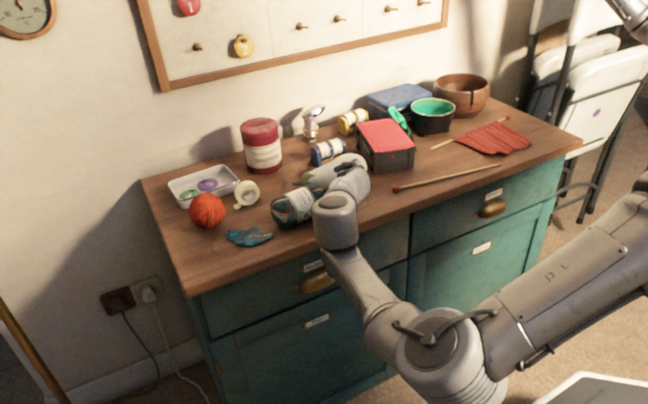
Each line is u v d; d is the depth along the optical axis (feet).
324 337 3.949
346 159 3.527
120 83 3.573
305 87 4.326
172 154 4.060
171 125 3.925
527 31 5.261
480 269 4.558
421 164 3.886
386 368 4.646
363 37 4.267
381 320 1.981
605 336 5.454
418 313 1.926
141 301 4.670
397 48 4.574
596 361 5.195
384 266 3.787
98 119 3.633
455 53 4.943
